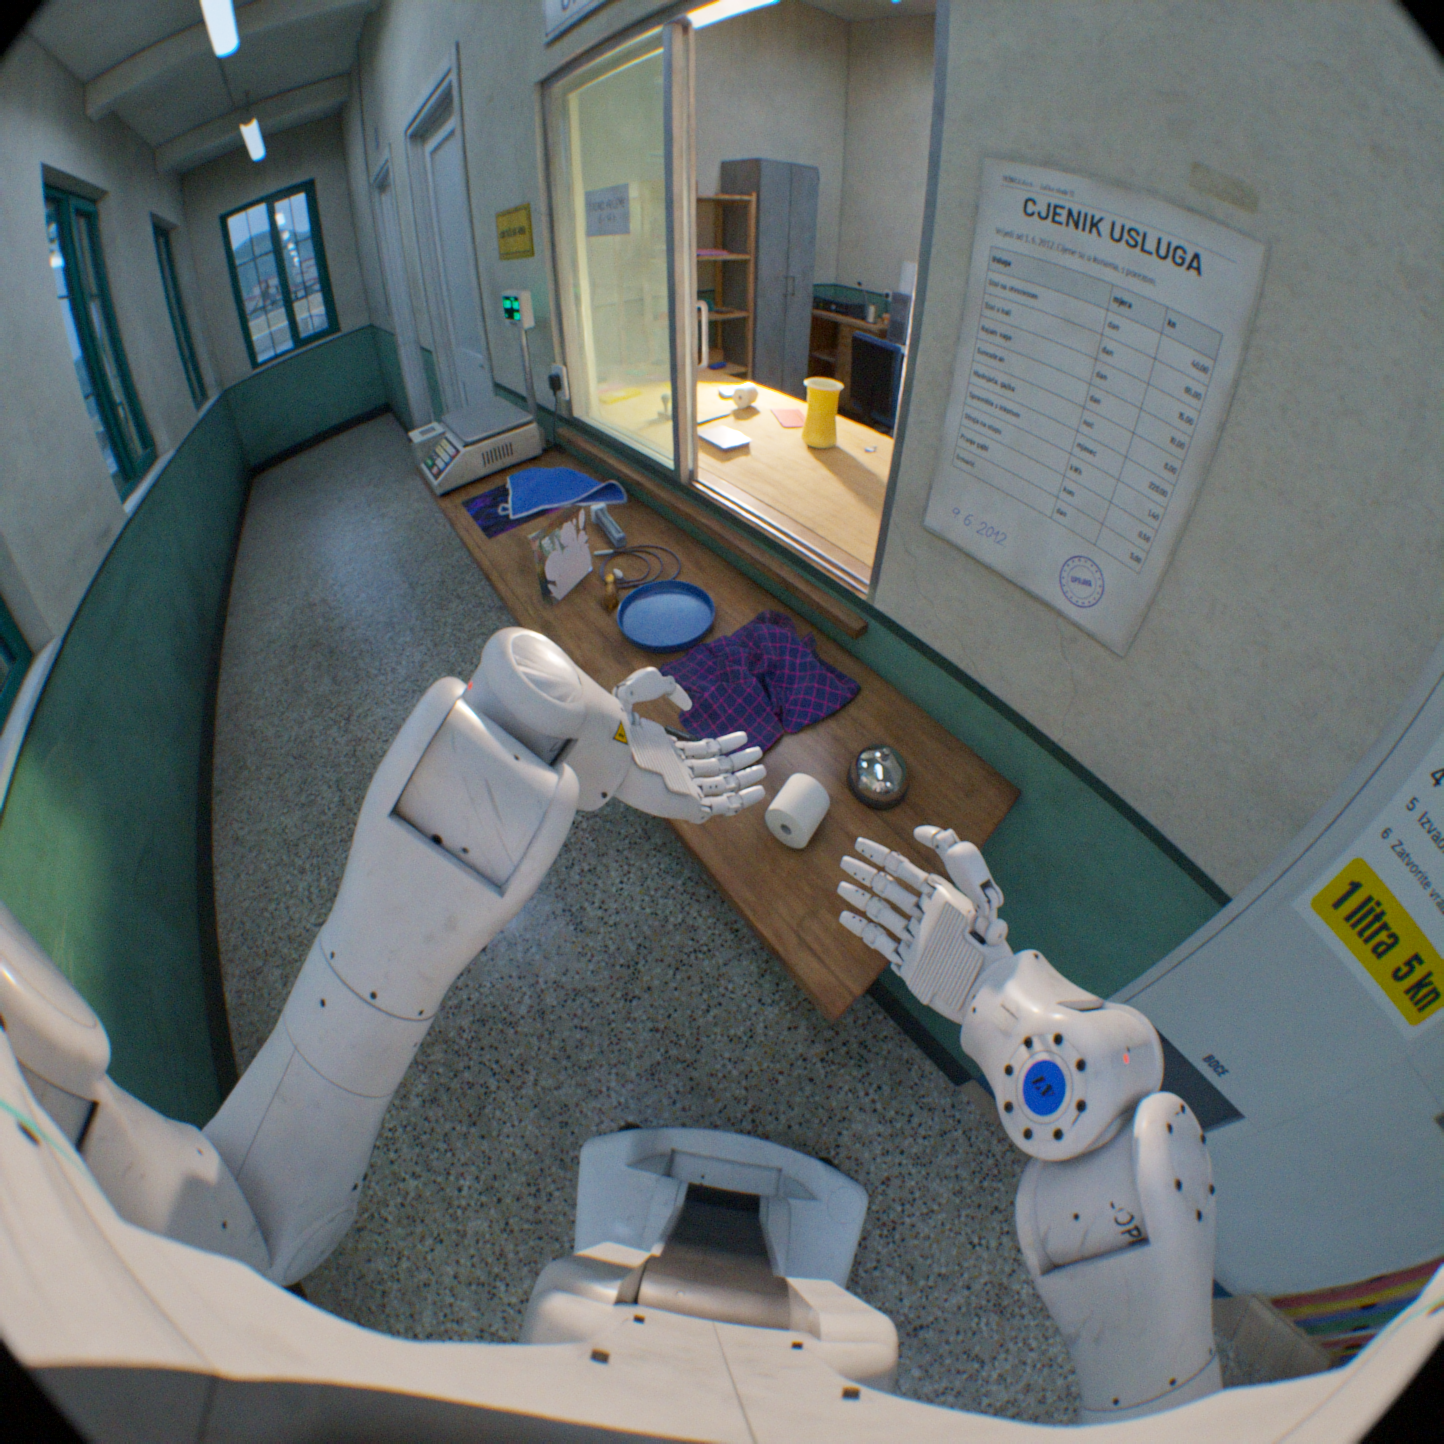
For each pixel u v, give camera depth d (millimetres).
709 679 821
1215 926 506
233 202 2570
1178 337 308
